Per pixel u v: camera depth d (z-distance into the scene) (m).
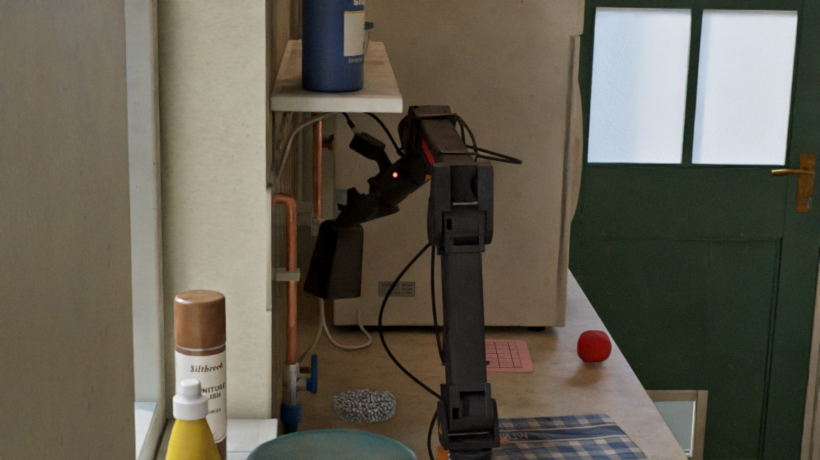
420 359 2.475
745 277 3.945
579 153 2.606
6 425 0.336
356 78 1.791
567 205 2.571
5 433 0.335
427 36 2.482
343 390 2.311
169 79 1.621
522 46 2.496
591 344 2.448
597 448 2.076
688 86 3.795
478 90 2.511
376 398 2.053
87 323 0.447
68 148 0.412
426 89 2.505
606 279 3.925
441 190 1.918
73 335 0.423
